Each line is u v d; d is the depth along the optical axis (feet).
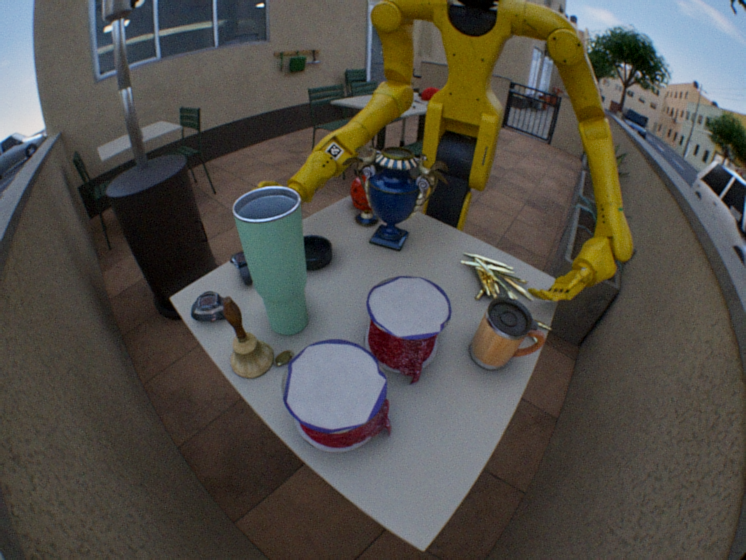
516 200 8.711
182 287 4.494
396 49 2.268
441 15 1.758
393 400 1.498
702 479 0.447
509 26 1.557
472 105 2.191
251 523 2.486
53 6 2.488
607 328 3.510
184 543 1.187
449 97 2.250
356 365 1.287
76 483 0.702
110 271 5.615
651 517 0.647
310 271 2.247
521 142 14.534
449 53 1.970
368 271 2.267
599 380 2.868
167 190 3.579
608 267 1.843
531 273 2.306
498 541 2.268
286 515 2.632
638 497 0.909
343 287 2.132
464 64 1.975
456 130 2.558
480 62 1.893
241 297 2.017
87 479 0.825
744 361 0.529
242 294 2.039
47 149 3.237
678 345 1.448
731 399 0.544
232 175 9.417
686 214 1.877
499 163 11.241
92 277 4.253
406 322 1.480
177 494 1.855
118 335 4.107
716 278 1.134
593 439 2.125
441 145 2.590
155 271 4.104
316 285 2.138
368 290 2.117
